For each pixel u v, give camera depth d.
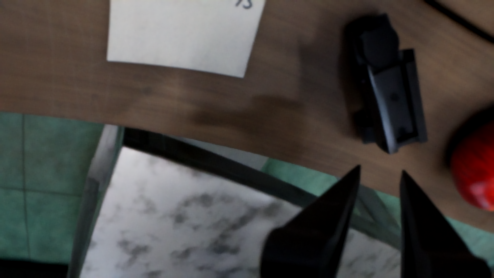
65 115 0.193
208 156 0.332
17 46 0.155
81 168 1.044
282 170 1.178
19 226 1.172
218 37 0.169
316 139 0.236
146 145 0.285
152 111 0.203
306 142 0.238
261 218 0.356
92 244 0.347
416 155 0.256
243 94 0.203
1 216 1.118
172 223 0.343
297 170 1.185
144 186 0.303
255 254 0.399
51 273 1.278
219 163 0.333
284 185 0.377
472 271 0.081
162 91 0.194
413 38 0.180
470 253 0.092
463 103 0.220
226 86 0.197
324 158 0.251
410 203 0.118
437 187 0.288
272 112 0.216
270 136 0.230
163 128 0.214
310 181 1.232
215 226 0.356
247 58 0.182
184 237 0.361
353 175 0.137
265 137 0.231
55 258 1.333
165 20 0.158
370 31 0.156
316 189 1.266
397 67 0.164
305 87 0.203
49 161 0.998
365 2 0.162
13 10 0.143
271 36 0.174
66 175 1.052
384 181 0.276
